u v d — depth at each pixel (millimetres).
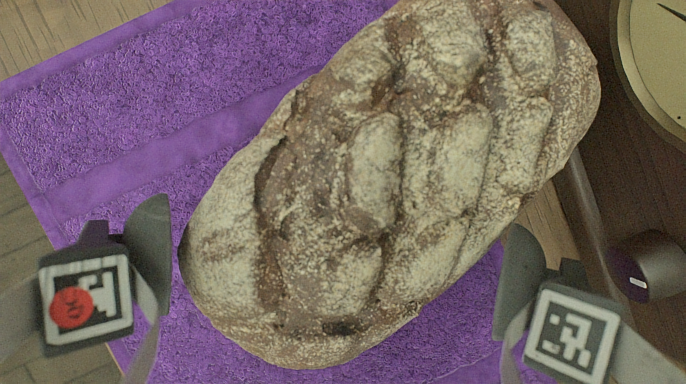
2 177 943
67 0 212
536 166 143
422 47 124
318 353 142
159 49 213
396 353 234
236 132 219
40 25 212
